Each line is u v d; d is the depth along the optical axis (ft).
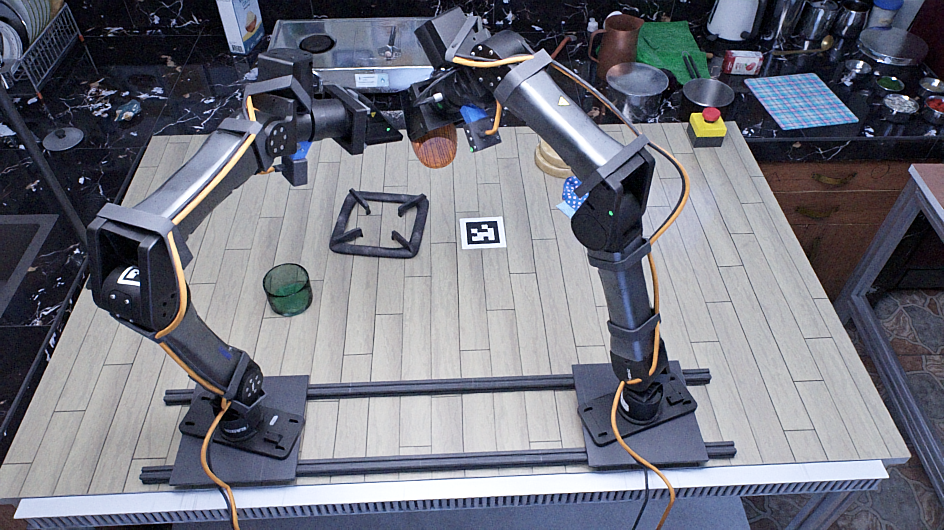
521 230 4.702
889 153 6.271
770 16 7.269
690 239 4.651
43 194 5.544
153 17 7.359
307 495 3.404
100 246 2.499
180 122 6.234
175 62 6.943
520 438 3.615
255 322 4.138
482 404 3.756
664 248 4.590
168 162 5.188
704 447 3.491
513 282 4.373
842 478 3.482
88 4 7.233
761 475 3.491
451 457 3.470
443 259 4.508
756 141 6.125
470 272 4.430
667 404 3.626
